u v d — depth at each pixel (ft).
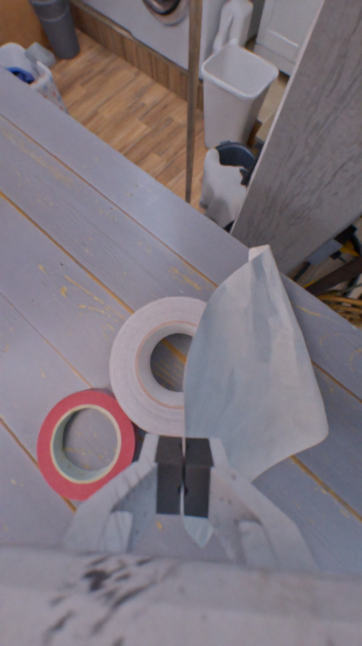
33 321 0.928
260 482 0.767
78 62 5.447
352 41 0.755
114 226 1.014
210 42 3.986
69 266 0.978
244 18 3.560
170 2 3.747
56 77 5.363
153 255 0.974
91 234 1.009
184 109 4.982
